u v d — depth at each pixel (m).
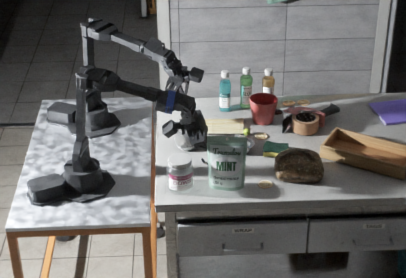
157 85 5.009
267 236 2.548
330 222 2.530
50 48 5.551
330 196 2.486
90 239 3.594
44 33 5.799
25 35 5.768
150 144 2.903
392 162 2.642
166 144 2.782
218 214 2.526
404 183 2.548
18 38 5.718
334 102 3.058
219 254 2.578
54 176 2.615
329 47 4.326
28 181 2.590
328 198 2.476
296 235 2.551
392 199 2.480
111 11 6.193
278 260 3.076
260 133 2.842
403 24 5.898
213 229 2.524
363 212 2.547
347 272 3.009
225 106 2.980
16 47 5.572
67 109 3.039
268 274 3.003
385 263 3.055
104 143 2.912
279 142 2.788
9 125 4.553
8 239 2.475
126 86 2.418
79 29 5.863
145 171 2.738
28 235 2.473
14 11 6.210
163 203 2.459
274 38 4.284
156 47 2.681
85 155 2.597
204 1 4.156
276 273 3.007
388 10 4.215
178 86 2.705
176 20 4.205
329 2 4.190
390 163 2.559
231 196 2.490
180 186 2.485
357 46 4.330
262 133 2.842
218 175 2.497
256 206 2.471
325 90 4.463
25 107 4.756
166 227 2.535
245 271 3.019
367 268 3.029
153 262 3.130
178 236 2.534
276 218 2.730
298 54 4.340
